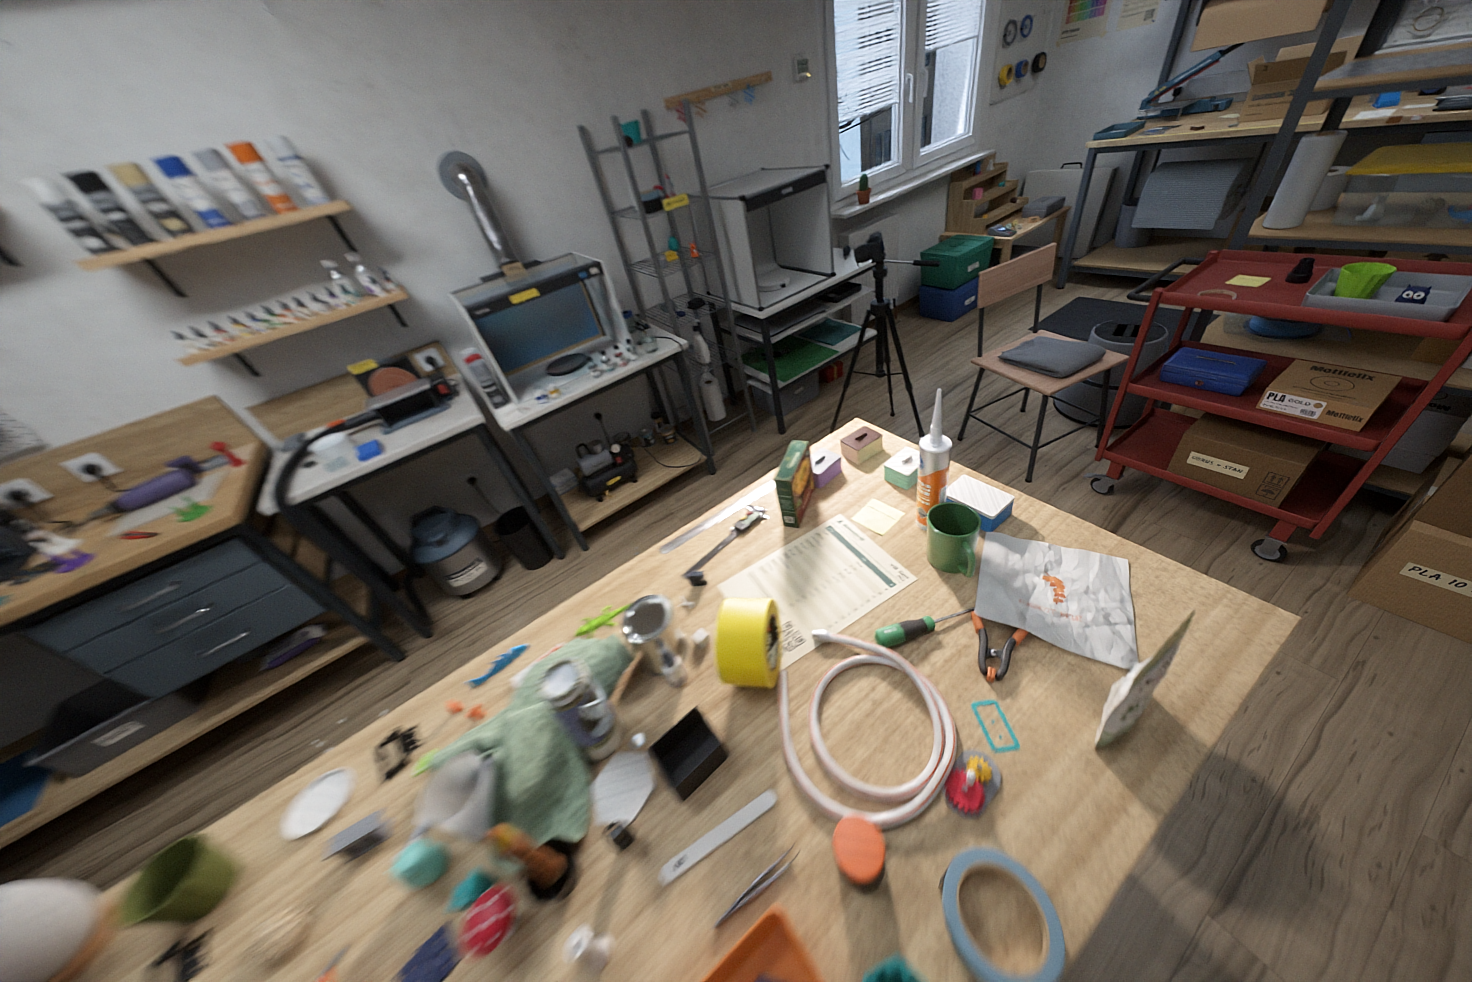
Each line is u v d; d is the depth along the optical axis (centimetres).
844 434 119.2
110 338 163.3
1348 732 128.0
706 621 84.2
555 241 222.9
